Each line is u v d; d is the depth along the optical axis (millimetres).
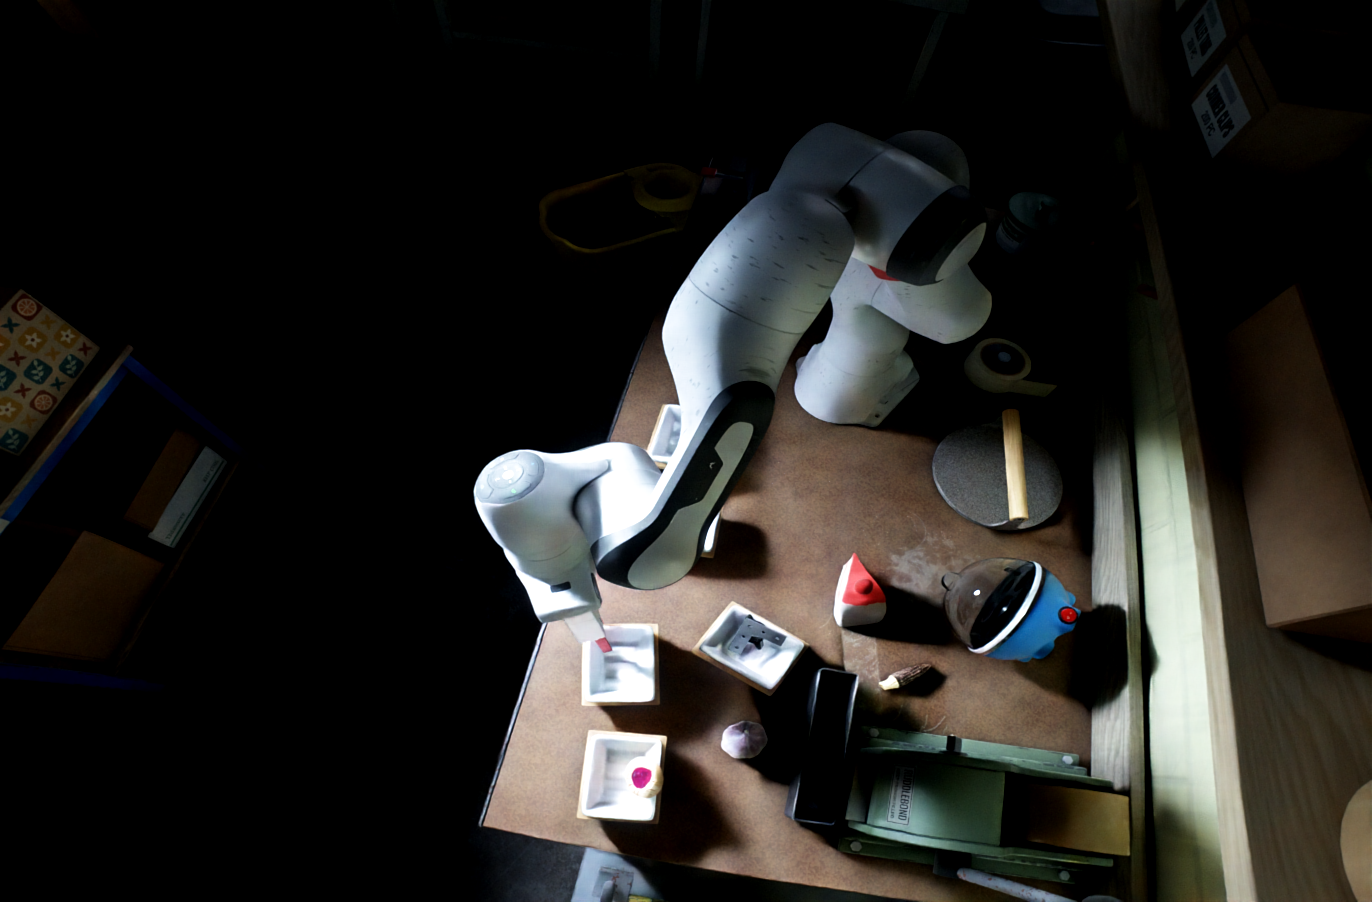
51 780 1522
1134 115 780
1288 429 492
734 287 541
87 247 2324
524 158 2690
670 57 3127
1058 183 1828
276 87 2839
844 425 1180
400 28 2806
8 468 1145
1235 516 516
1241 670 455
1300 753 429
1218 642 468
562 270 2144
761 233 524
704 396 570
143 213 2422
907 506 1115
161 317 2196
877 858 859
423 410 2096
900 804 753
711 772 900
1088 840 712
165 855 1469
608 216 2197
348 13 3163
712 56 3156
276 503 1913
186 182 2516
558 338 2263
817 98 3043
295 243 2394
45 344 1165
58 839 1468
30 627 1256
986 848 713
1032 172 1799
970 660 999
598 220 2193
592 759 853
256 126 2702
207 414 2032
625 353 2252
